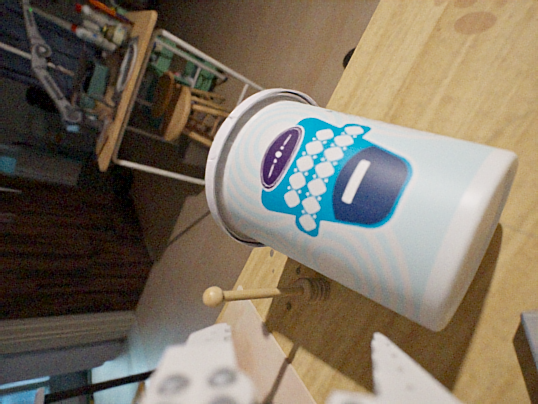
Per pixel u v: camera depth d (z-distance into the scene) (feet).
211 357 0.222
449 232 0.314
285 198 0.461
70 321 7.244
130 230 8.726
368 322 0.658
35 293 6.597
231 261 5.247
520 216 0.492
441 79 0.638
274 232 0.507
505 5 0.571
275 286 0.904
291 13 5.331
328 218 0.411
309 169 0.438
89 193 9.564
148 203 9.325
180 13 10.797
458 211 0.314
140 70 3.721
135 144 12.030
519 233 0.489
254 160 0.509
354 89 0.818
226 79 6.760
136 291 8.139
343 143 0.431
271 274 0.928
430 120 0.640
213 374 0.188
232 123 0.540
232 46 6.923
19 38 6.056
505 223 0.506
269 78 5.462
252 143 0.524
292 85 4.897
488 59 0.575
